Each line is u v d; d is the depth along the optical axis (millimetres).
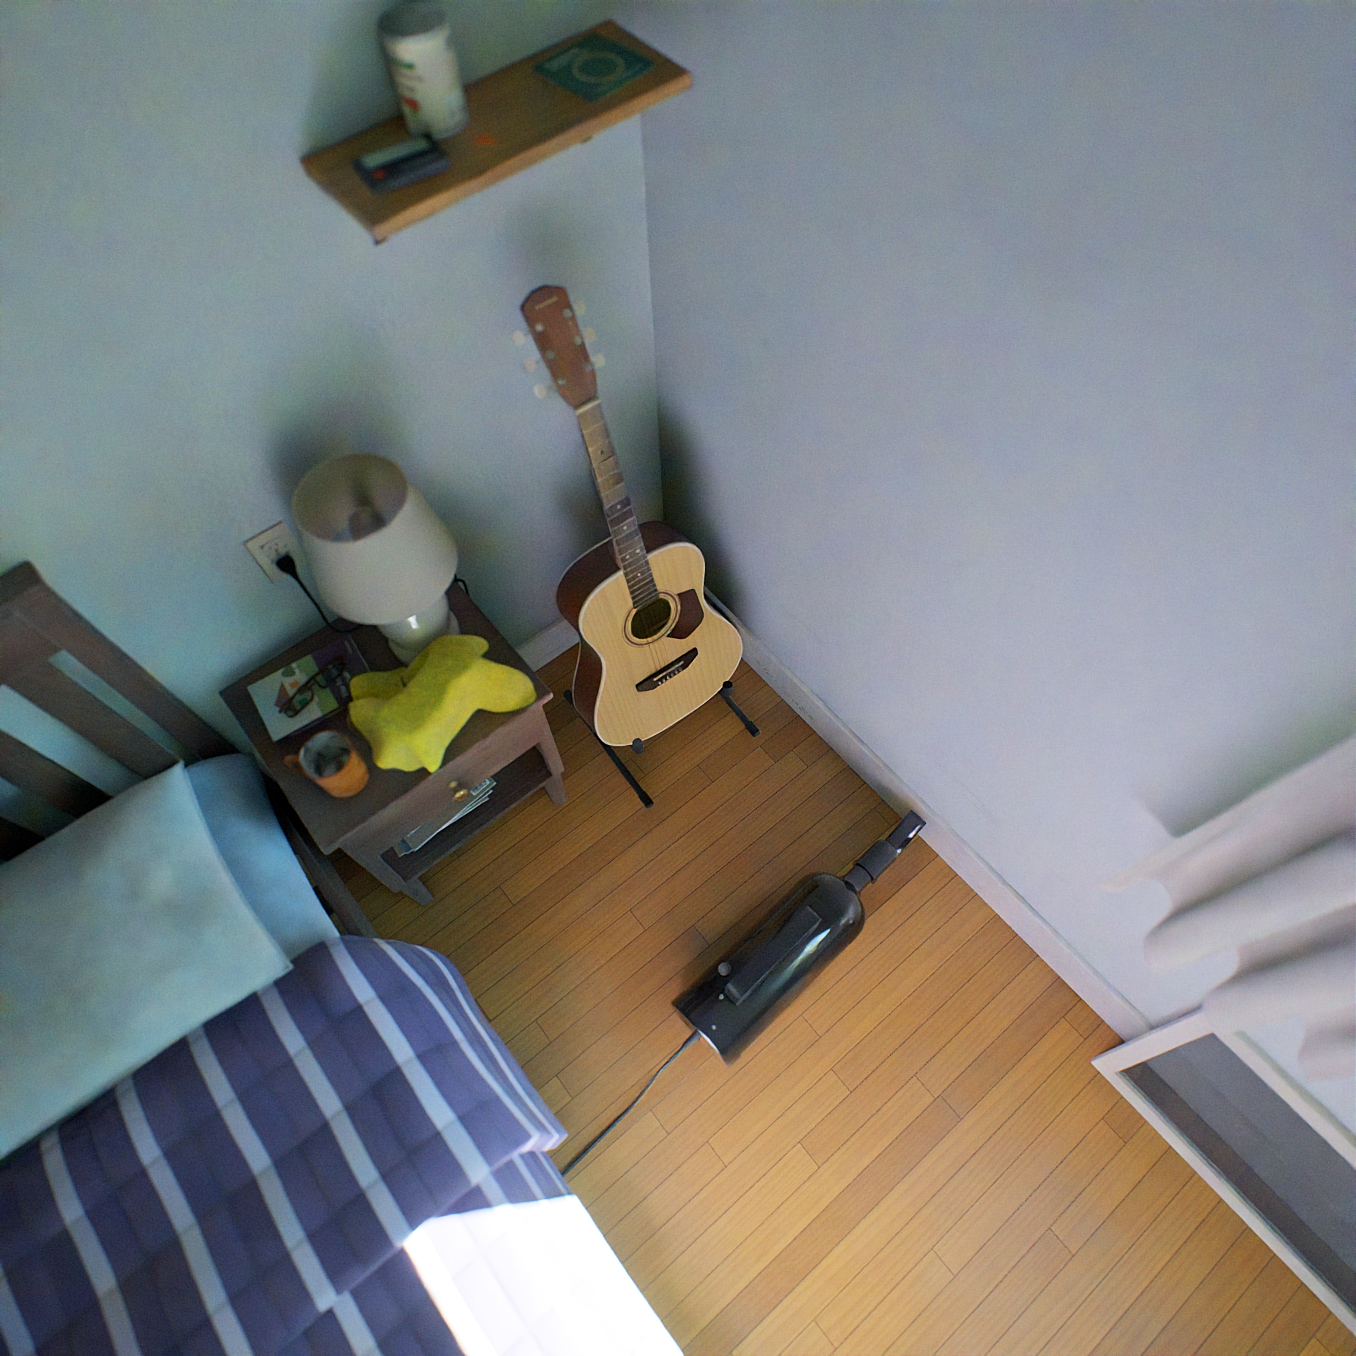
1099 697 1275
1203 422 898
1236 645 1029
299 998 1323
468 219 1260
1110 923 1622
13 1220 1197
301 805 1470
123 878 1325
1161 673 1150
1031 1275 1646
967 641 1454
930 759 1803
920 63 912
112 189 961
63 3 832
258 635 1567
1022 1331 1608
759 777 2112
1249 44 683
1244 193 747
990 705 1512
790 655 2050
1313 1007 1036
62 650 1266
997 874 1860
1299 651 967
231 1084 1268
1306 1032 1221
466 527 1722
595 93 1094
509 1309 1162
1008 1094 1786
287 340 1213
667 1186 1728
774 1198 1714
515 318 1439
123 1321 1138
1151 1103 1735
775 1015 1755
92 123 909
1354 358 754
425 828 1831
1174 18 712
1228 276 796
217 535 1363
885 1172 1729
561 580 1716
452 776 1567
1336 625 914
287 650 1608
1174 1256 1654
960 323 1072
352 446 1409
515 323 1447
